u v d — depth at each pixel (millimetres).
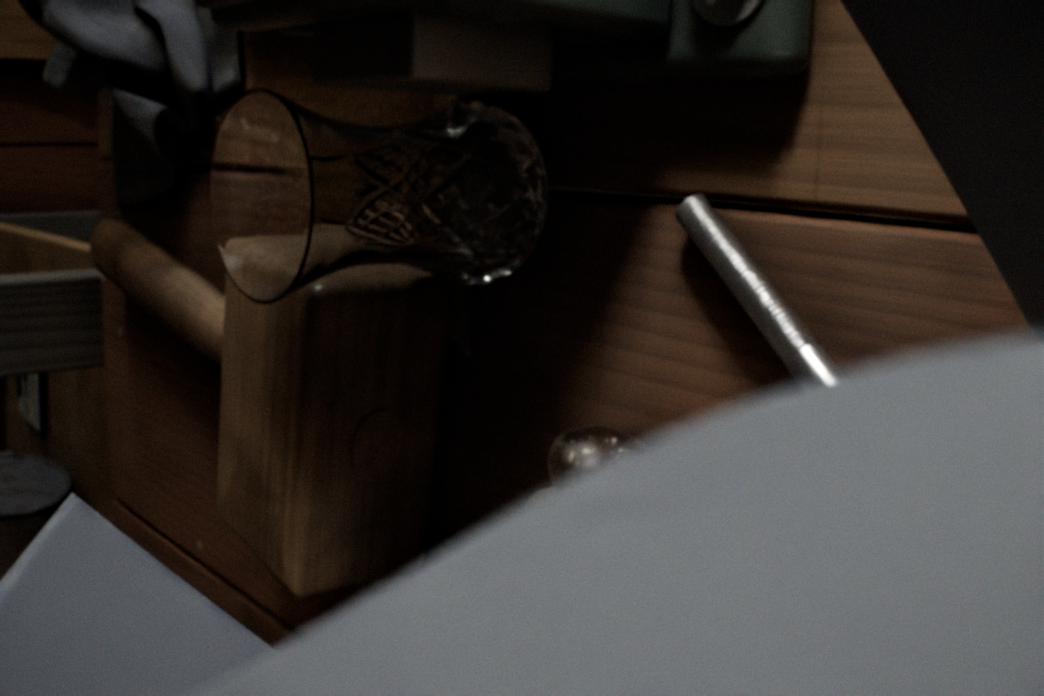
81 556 69
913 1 59
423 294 353
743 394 282
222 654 76
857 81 245
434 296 356
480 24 245
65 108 1264
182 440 565
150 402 595
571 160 321
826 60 251
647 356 307
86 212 1258
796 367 251
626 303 311
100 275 682
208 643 75
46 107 1247
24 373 657
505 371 355
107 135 607
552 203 329
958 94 63
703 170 284
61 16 465
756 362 278
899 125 238
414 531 384
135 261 518
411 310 352
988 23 53
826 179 255
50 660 57
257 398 369
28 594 60
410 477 374
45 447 934
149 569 76
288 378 347
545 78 261
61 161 1273
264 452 368
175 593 77
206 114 504
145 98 509
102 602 67
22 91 1223
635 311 308
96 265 571
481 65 247
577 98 316
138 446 617
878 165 244
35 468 891
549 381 339
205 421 540
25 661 54
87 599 66
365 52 246
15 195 1241
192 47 467
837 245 255
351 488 359
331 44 257
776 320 256
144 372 597
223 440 398
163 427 584
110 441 654
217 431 530
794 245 265
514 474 357
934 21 58
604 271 316
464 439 376
